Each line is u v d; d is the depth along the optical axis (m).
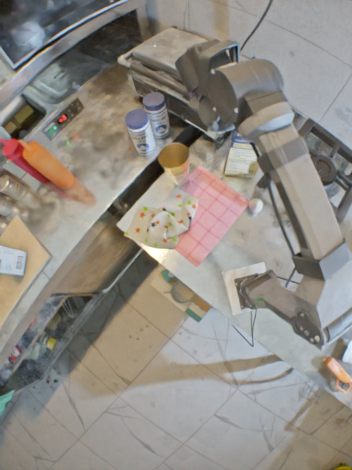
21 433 1.223
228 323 1.448
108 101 0.813
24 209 0.719
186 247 0.685
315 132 0.642
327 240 0.195
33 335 0.954
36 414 1.274
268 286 0.470
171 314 1.458
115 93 0.823
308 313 0.227
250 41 0.554
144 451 1.247
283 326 0.642
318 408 1.311
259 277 0.509
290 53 0.511
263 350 1.410
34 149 0.515
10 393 0.850
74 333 1.279
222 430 1.291
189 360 1.398
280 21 0.436
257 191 0.726
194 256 0.680
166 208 0.693
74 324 1.292
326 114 0.613
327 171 0.625
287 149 0.180
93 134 0.779
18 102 0.732
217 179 0.729
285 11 0.401
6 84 0.444
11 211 0.718
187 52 0.204
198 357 1.402
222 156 0.751
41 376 1.206
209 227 0.697
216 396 1.346
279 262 0.680
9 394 0.845
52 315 0.992
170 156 0.639
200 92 0.229
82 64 0.721
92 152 0.762
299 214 0.193
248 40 0.554
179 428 1.294
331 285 0.199
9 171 0.672
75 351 1.395
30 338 0.950
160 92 0.668
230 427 1.296
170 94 0.641
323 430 1.269
